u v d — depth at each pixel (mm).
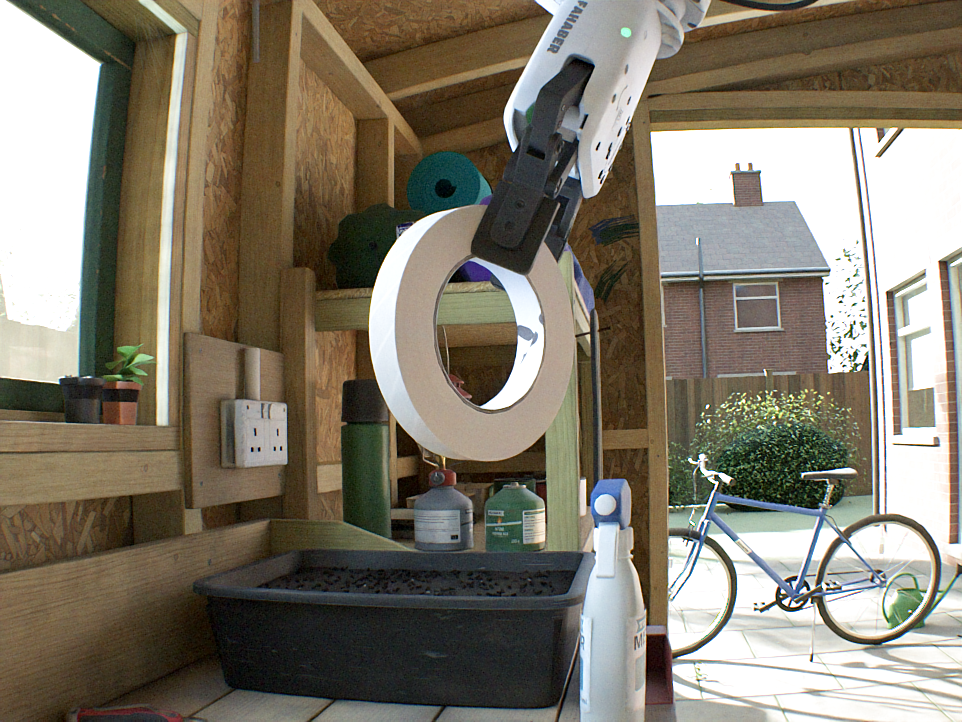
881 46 2099
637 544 2174
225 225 1299
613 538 682
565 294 481
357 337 1936
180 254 1014
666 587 2077
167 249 993
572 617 872
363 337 1933
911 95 2074
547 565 1079
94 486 808
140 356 941
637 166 2190
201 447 1020
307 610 821
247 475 1145
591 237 2270
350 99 1850
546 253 471
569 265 1238
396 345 395
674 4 458
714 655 3937
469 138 2276
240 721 734
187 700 787
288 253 1357
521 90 427
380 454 1356
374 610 809
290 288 1310
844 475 3731
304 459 1280
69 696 692
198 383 1021
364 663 811
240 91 1350
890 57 2123
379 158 1968
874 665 3424
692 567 3856
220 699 800
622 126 470
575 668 928
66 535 861
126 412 904
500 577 1039
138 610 832
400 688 805
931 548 3703
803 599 3757
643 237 2171
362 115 1953
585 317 1617
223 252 1291
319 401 1686
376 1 1732
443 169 1565
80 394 826
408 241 413
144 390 981
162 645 871
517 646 785
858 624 4223
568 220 498
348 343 1877
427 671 800
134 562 835
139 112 1021
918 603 3966
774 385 11995
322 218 1737
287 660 825
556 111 396
